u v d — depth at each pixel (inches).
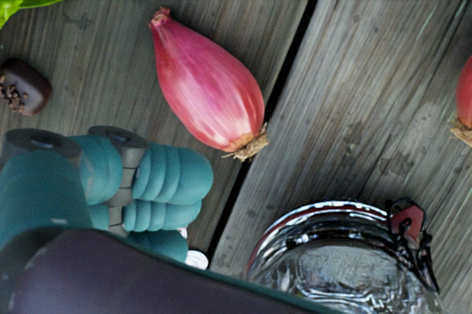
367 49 12.45
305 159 13.74
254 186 14.23
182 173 5.34
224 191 14.40
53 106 14.07
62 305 2.83
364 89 12.83
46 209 3.52
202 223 14.88
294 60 12.84
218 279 2.95
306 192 14.10
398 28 12.16
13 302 2.95
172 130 13.90
